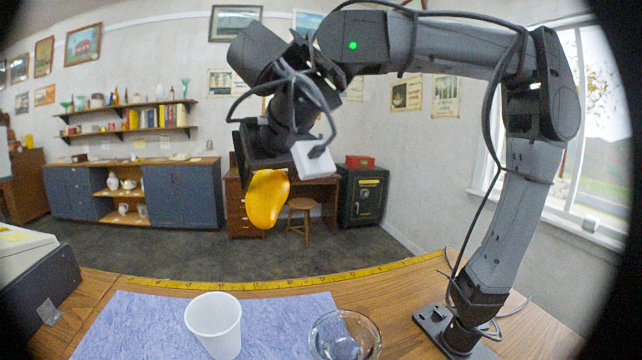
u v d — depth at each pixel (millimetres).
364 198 2374
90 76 1778
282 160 257
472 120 1256
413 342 239
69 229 1611
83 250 1360
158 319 251
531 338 158
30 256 146
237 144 292
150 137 2215
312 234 2391
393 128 2354
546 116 110
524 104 140
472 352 179
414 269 436
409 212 2067
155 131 2216
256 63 181
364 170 2293
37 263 157
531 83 130
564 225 532
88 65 1726
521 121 150
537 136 124
